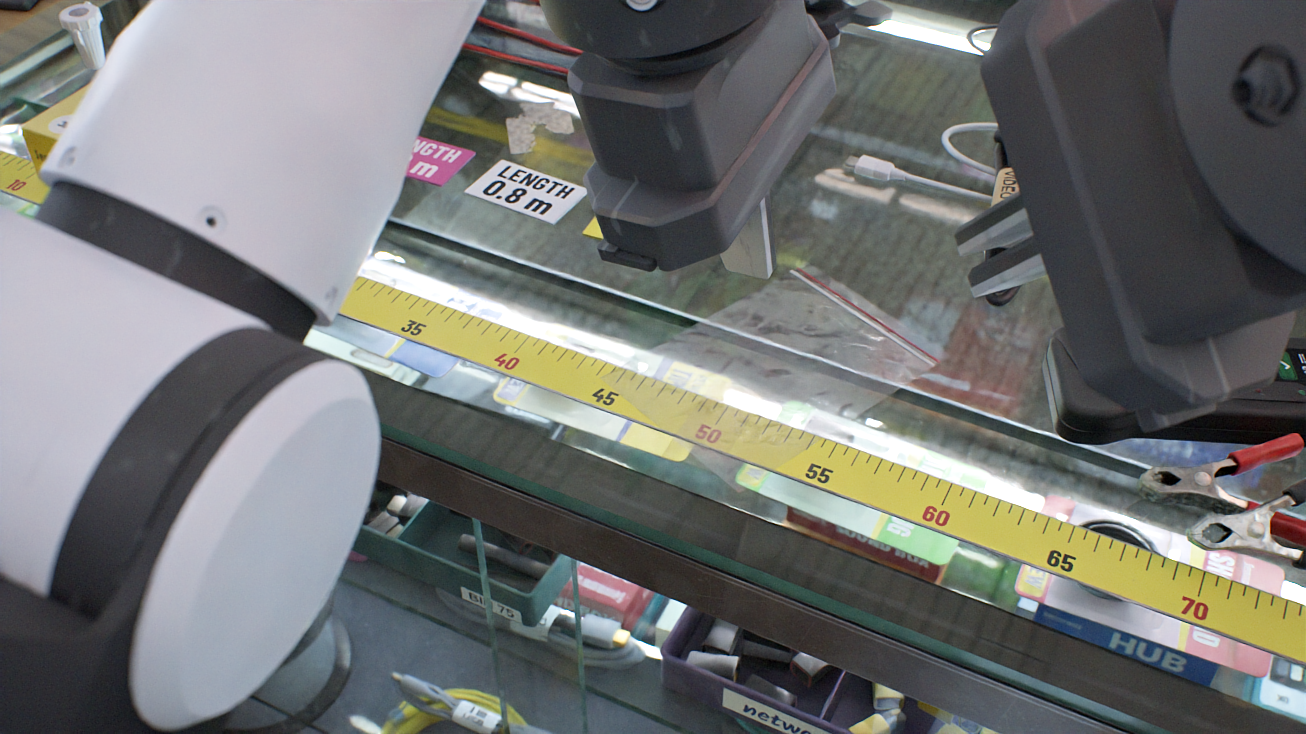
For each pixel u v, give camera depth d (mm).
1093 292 338
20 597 218
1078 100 329
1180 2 279
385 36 297
